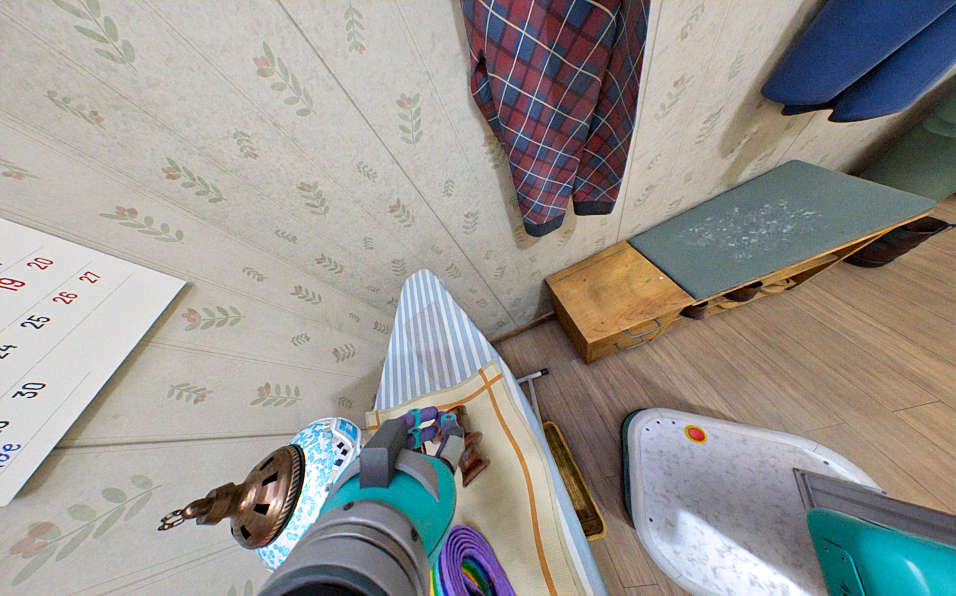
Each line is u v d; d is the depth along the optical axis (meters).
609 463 0.845
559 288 0.823
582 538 0.239
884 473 0.590
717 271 0.617
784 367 0.756
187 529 0.260
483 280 0.807
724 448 0.587
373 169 0.432
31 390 0.216
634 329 0.731
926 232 0.637
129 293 0.299
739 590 0.486
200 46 0.276
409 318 0.539
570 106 0.353
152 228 0.358
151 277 0.325
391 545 0.076
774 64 0.459
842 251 0.658
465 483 0.264
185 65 0.284
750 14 0.384
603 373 0.991
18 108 0.279
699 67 0.430
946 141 0.598
